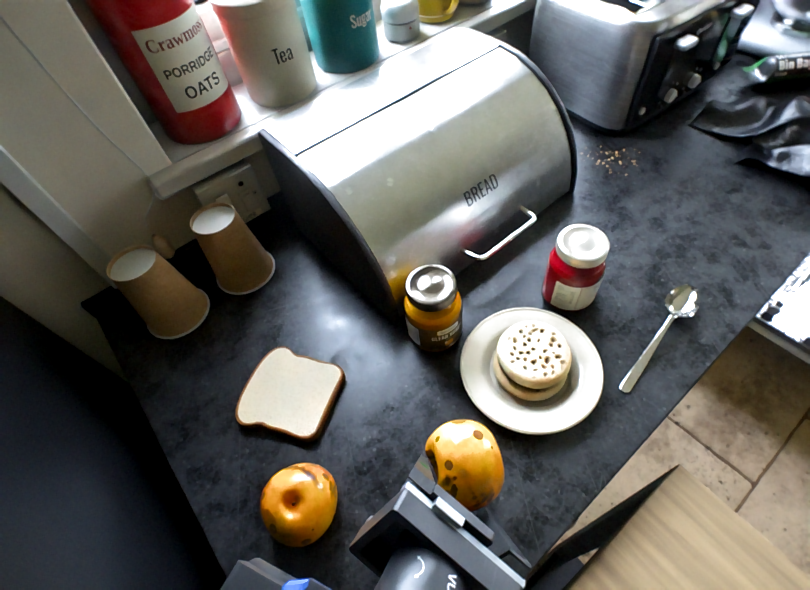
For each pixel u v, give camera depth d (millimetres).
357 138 563
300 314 631
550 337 535
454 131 588
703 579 464
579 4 720
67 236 557
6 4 417
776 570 464
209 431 540
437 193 570
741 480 1296
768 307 1396
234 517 482
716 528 489
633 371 544
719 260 635
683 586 461
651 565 474
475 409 533
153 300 569
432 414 533
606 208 709
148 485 543
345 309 631
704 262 634
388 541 318
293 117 591
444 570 272
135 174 581
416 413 535
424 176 564
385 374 568
